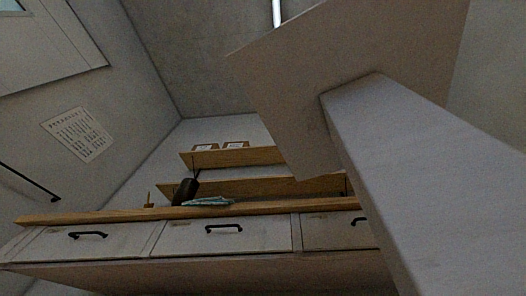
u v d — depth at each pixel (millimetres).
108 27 1519
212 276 625
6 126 924
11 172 930
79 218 604
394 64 264
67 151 1173
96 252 539
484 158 116
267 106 309
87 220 612
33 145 1018
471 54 1357
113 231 590
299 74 273
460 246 91
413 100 186
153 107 1975
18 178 952
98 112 1387
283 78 277
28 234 608
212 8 1688
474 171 113
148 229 584
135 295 891
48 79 1073
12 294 904
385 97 210
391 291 812
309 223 550
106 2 1517
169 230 575
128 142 1631
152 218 607
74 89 1238
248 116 2385
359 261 524
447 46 249
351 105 229
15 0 969
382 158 150
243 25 1780
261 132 2026
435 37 241
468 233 93
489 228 91
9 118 936
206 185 1195
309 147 375
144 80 1873
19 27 969
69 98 1205
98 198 1341
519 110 1103
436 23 231
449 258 89
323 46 247
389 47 249
